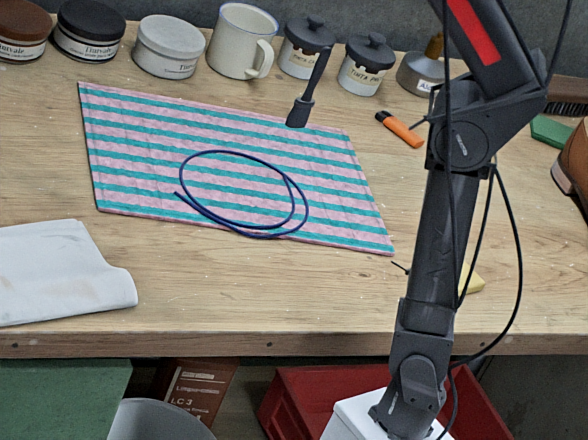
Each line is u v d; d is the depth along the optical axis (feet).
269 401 7.735
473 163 4.047
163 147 5.638
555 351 5.751
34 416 5.077
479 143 4.001
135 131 5.657
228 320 4.997
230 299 5.089
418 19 7.129
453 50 7.374
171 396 7.319
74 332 4.684
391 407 4.767
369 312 5.319
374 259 5.592
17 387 4.932
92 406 5.150
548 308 5.776
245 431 7.795
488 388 9.331
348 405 4.882
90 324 4.733
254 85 6.300
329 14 6.911
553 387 8.727
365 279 5.469
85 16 5.933
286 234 5.477
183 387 7.290
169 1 6.521
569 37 7.583
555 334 5.664
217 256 5.252
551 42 7.567
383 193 5.986
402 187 6.078
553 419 8.733
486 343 5.539
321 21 6.365
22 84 5.676
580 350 5.811
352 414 4.854
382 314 5.338
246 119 6.018
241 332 4.981
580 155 6.444
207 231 5.347
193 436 6.827
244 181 5.653
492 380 9.290
